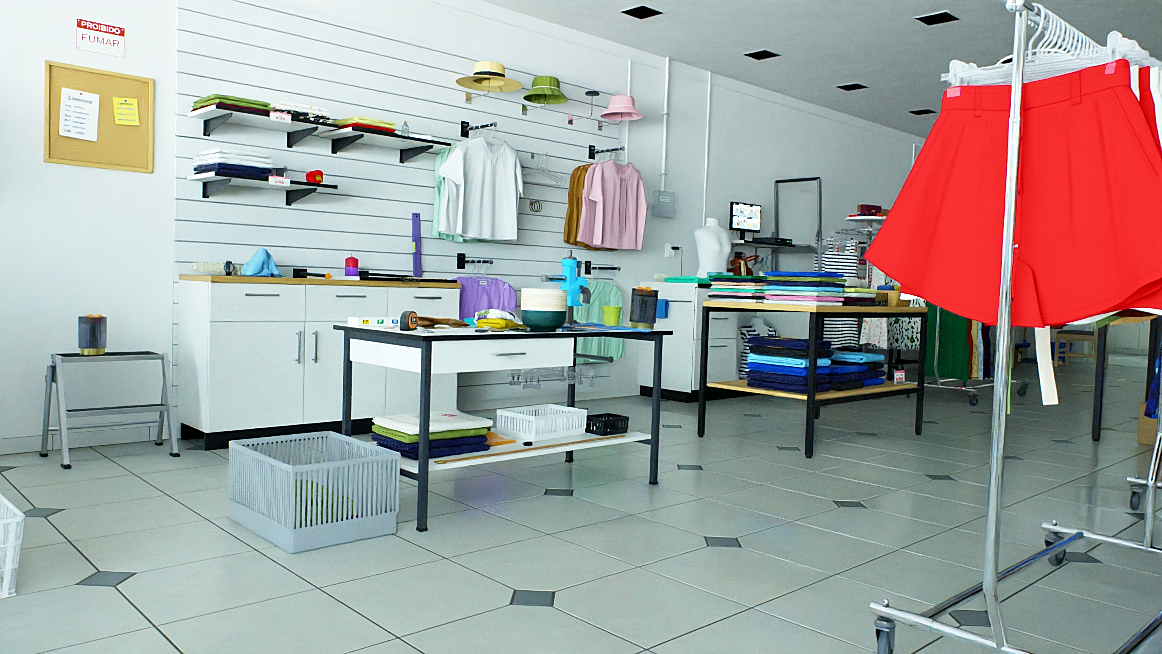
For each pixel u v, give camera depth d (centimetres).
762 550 268.7
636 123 623.3
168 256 408.8
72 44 376.7
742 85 706.8
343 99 463.5
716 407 587.9
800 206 775.4
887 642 187.6
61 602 208.3
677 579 239.5
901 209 178.1
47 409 361.2
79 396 386.3
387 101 481.8
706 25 557.7
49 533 261.7
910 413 590.3
